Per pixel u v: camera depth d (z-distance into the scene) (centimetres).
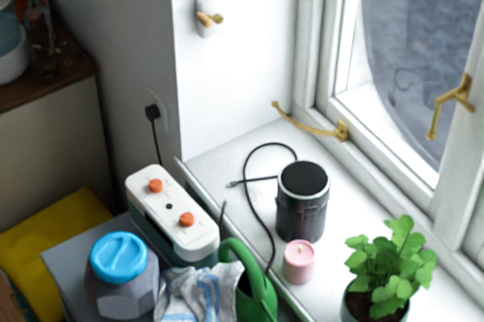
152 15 182.1
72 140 241.2
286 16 192.1
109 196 266.7
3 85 221.7
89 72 225.7
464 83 156.3
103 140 248.6
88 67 226.4
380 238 162.2
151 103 204.2
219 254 179.0
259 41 192.5
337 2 182.1
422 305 178.6
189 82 188.3
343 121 201.3
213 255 183.7
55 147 239.1
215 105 198.5
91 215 236.5
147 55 195.3
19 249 229.1
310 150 208.1
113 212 273.1
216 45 185.4
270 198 198.0
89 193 245.7
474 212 171.4
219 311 174.0
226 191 199.3
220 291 173.4
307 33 192.8
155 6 178.5
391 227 159.9
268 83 204.3
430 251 153.0
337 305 178.6
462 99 154.4
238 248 168.4
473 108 152.8
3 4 206.2
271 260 184.8
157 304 180.8
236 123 207.5
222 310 173.7
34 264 226.2
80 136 242.0
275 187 200.2
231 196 198.3
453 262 180.8
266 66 199.7
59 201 241.2
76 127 238.8
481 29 146.6
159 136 212.5
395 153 190.4
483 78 147.5
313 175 179.6
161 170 192.2
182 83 187.2
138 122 222.5
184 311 173.8
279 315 182.7
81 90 230.6
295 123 203.6
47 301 218.4
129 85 216.0
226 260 181.1
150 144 221.6
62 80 222.9
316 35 192.2
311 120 208.8
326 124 205.4
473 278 176.6
